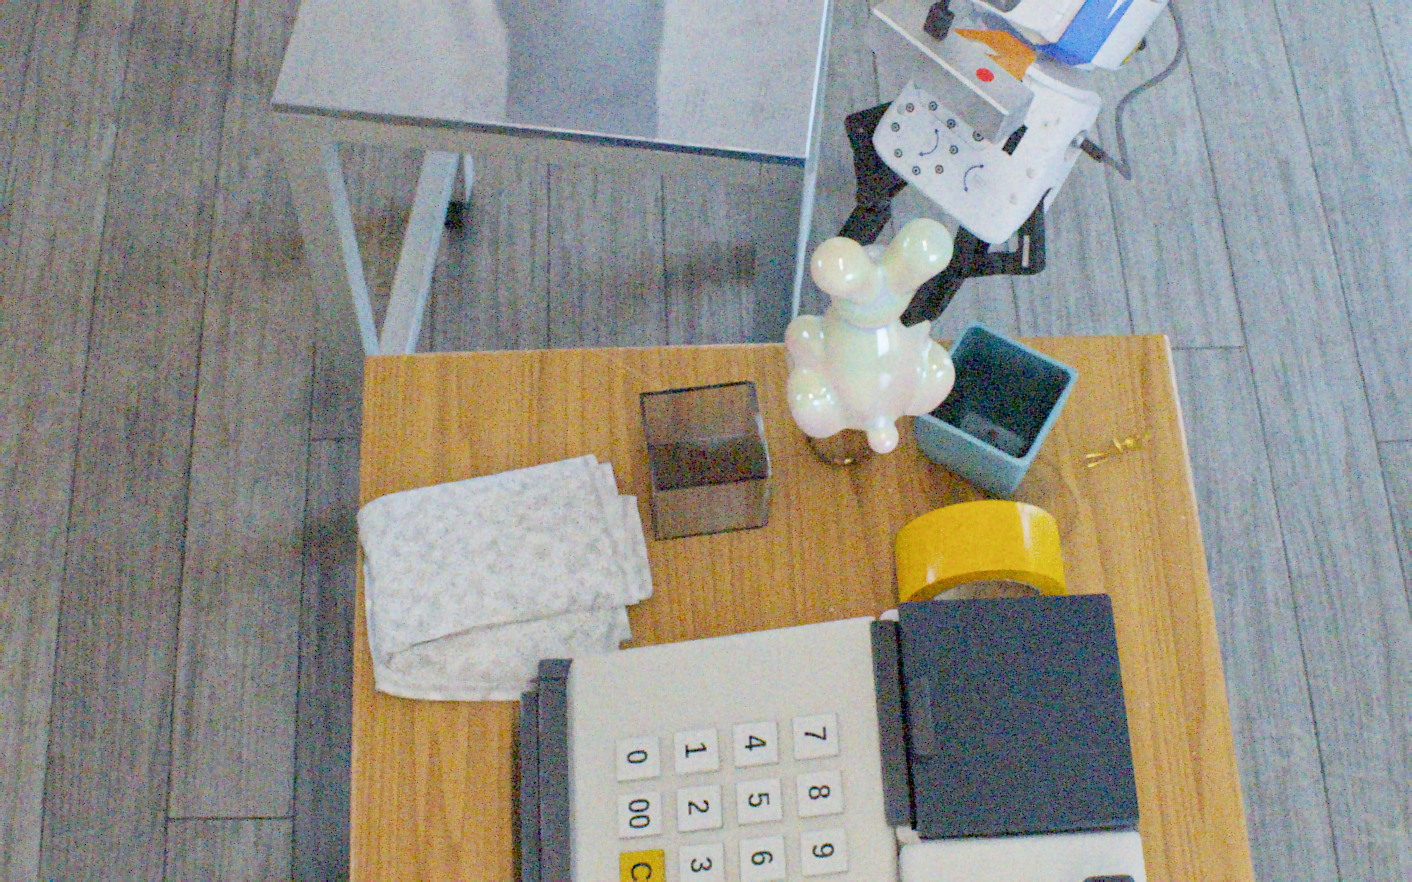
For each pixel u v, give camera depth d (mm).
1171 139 2858
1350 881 2349
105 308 2662
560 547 1468
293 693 2415
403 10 1872
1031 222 1194
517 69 1843
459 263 2714
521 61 1848
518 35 1862
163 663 2426
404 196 2763
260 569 2491
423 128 1832
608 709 1302
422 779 1413
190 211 2740
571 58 1851
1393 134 2881
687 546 1507
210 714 2397
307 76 1832
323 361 2635
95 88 2836
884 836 1227
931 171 1200
